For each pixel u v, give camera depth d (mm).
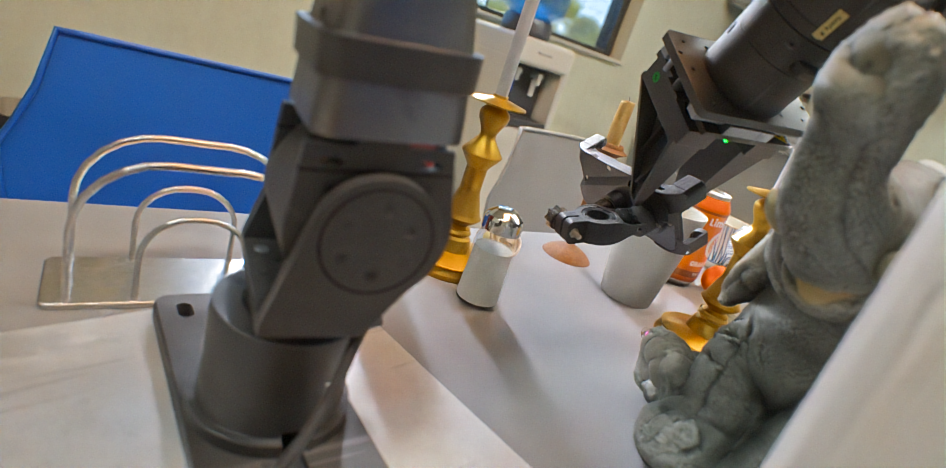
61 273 291
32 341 251
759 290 342
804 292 265
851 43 213
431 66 178
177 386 241
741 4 2855
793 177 239
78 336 263
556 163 1176
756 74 317
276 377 210
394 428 273
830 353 286
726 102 331
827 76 212
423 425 282
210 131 759
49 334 258
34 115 638
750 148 367
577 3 47154
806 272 257
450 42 180
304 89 190
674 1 2742
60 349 252
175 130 736
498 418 329
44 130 650
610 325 500
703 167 404
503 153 2121
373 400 287
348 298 201
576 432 340
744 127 339
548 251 624
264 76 766
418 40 174
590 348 447
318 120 176
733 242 480
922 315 127
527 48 1956
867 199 223
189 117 741
